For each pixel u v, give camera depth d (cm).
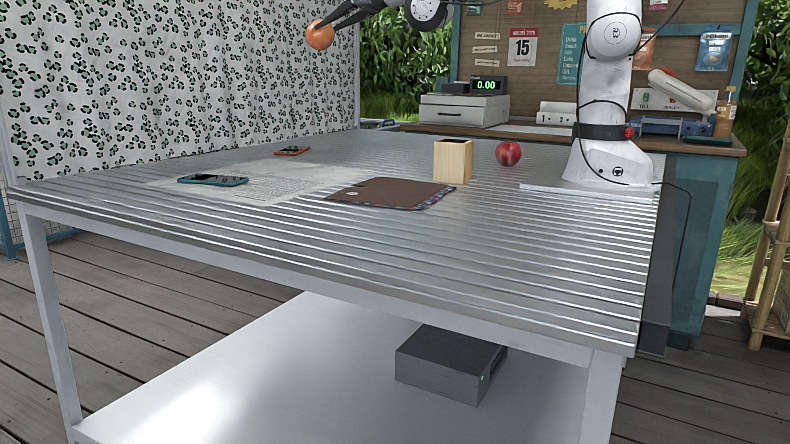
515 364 160.6
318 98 207.2
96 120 127.6
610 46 103.3
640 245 80.4
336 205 101.8
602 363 56.1
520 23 260.3
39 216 109.4
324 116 211.4
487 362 143.1
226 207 97.9
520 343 60.5
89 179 119.7
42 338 214.0
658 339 56.5
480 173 135.2
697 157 188.3
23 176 113.3
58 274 279.1
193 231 84.2
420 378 146.2
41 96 115.7
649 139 201.6
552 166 140.0
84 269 286.6
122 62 131.8
